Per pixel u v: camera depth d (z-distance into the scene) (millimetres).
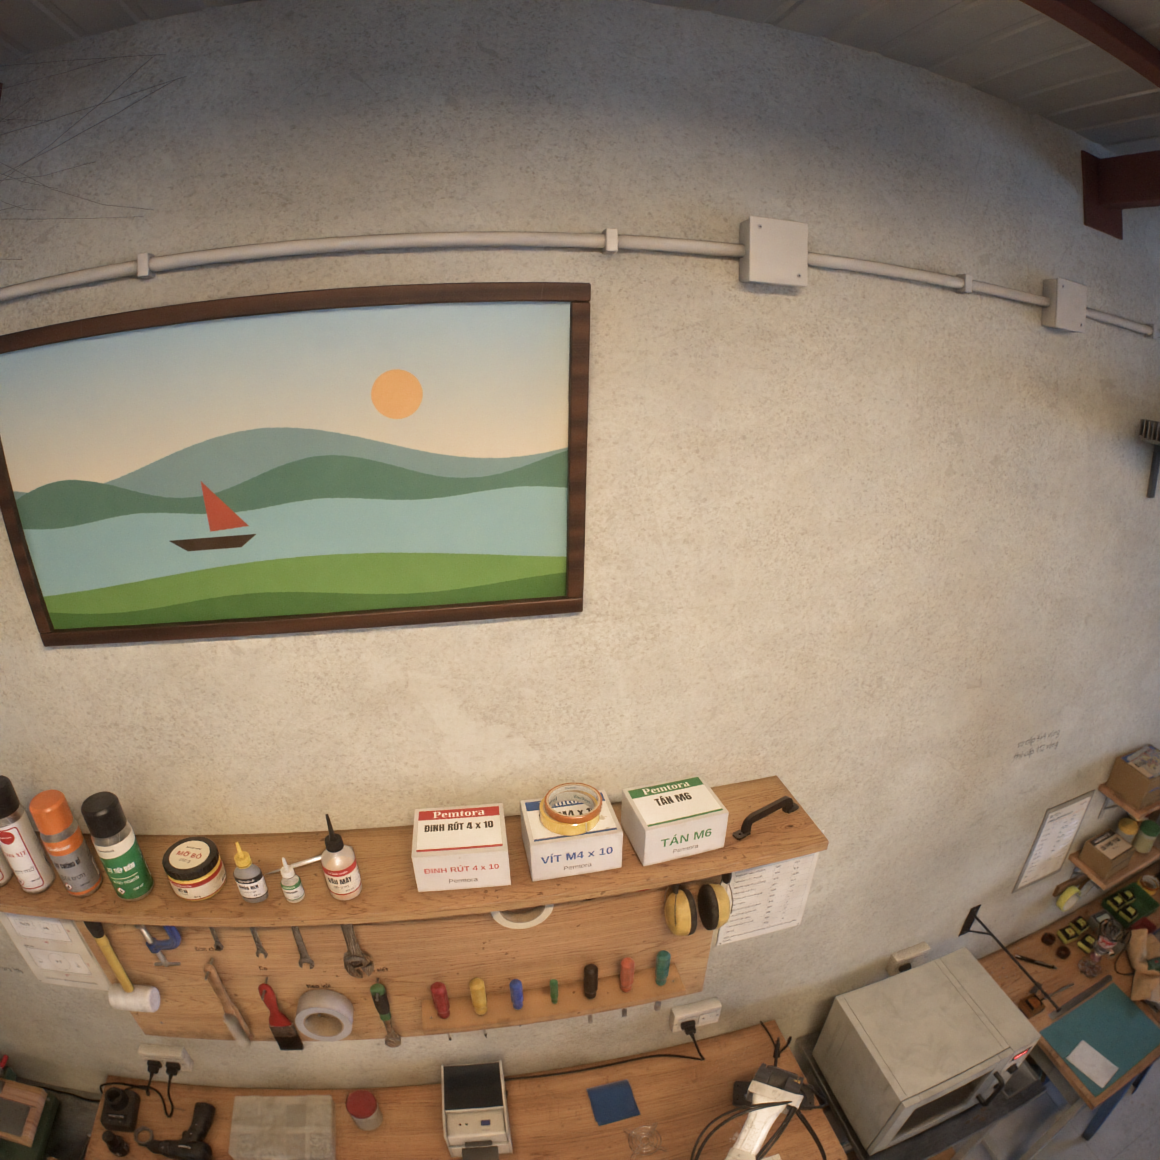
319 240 723
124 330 655
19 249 641
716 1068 1322
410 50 681
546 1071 1332
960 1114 1174
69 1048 1075
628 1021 1328
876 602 1083
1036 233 928
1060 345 1008
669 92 761
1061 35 569
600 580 963
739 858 949
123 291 701
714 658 1046
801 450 964
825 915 1341
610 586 969
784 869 1247
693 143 790
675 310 862
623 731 1055
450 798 1030
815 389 938
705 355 890
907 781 1251
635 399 890
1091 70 631
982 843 1405
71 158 621
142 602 813
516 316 765
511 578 914
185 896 808
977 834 1385
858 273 893
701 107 775
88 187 642
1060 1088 1211
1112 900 1670
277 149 690
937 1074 1088
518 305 759
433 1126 1168
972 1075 1064
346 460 797
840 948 1406
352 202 734
